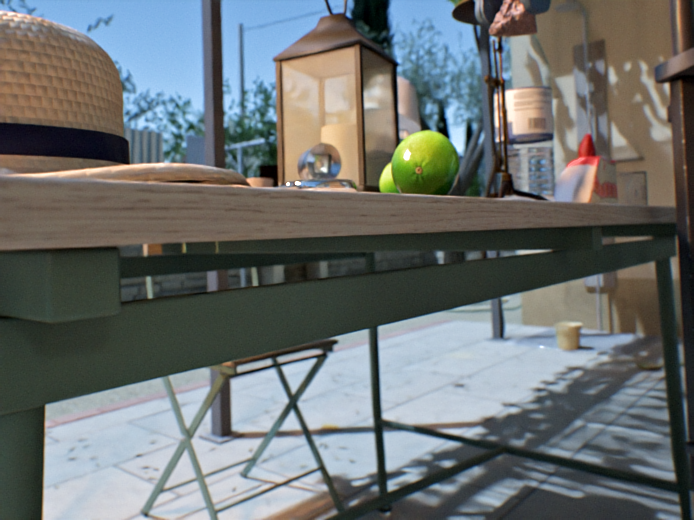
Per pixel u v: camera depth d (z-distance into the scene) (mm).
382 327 4970
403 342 4252
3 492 252
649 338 4047
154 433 2450
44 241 200
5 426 254
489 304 6213
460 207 413
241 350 345
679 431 1164
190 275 8355
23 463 257
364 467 2019
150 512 1743
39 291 221
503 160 828
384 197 347
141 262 1142
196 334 322
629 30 4289
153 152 5428
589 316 4452
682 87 769
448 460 2054
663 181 4136
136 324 295
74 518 1719
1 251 247
